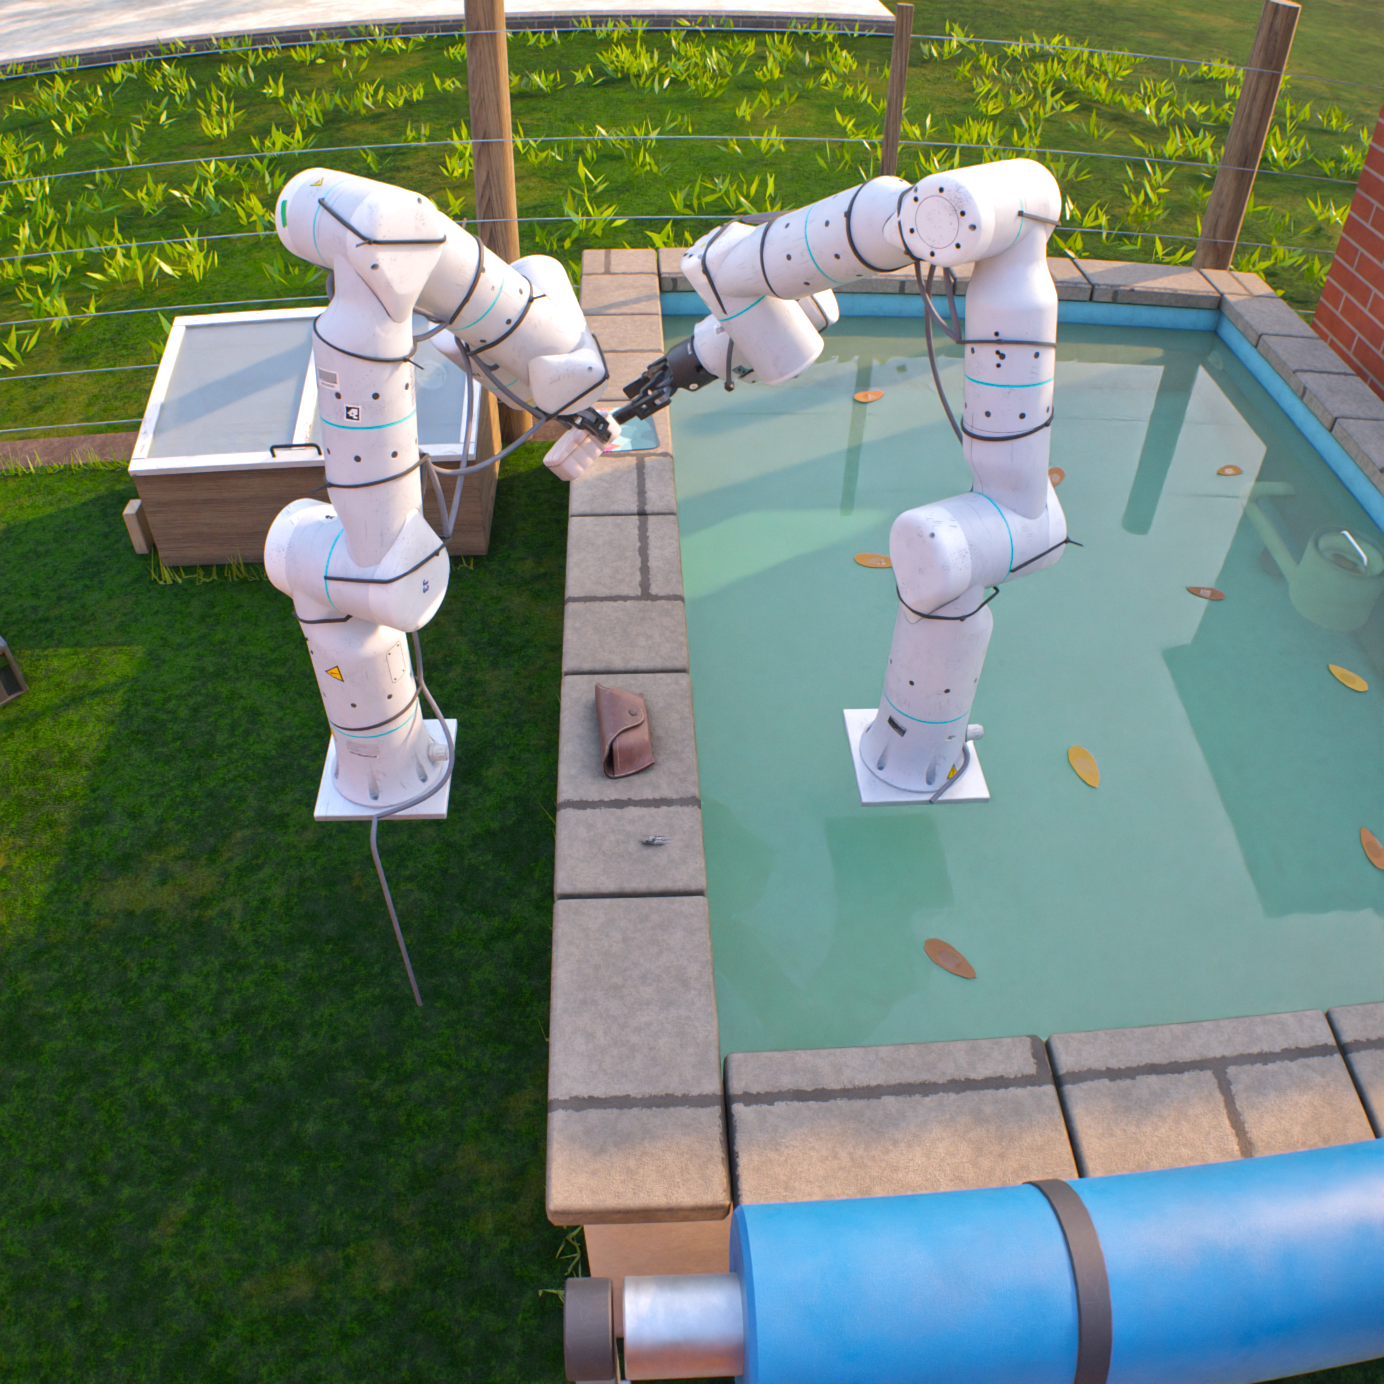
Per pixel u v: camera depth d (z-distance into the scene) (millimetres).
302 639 2753
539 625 2794
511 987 2066
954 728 1513
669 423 2304
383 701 1435
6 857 2251
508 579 2924
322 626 1349
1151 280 2926
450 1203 1769
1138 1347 837
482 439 2918
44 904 2169
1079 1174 1197
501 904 2200
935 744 1524
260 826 2329
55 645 2737
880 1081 1271
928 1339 835
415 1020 2012
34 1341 1559
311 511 1303
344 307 1085
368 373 1115
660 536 2011
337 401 1134
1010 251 1174
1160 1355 838
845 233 1225
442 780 1493
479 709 2583
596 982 1364
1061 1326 838
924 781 1561
